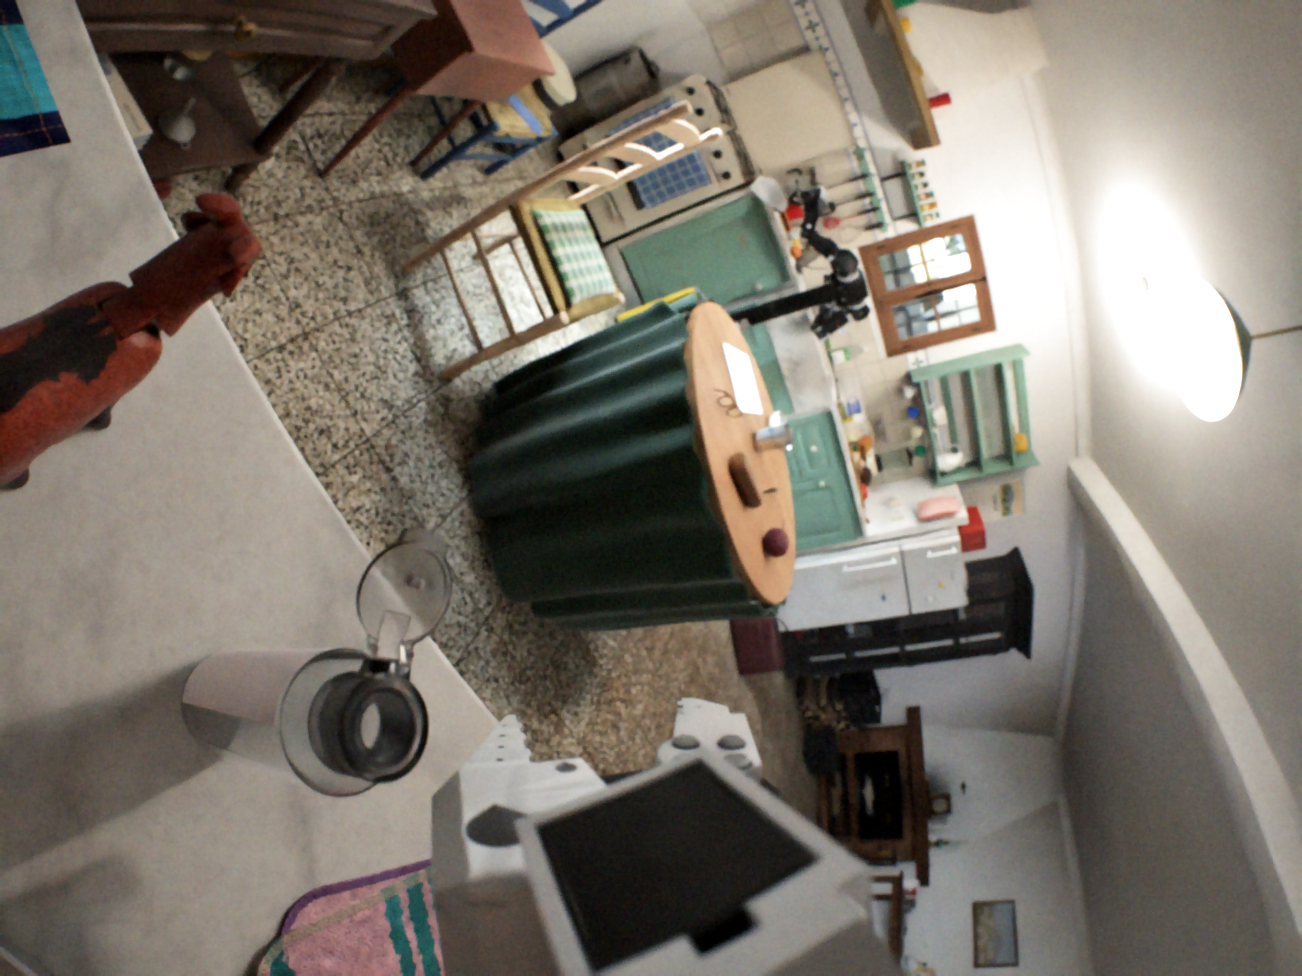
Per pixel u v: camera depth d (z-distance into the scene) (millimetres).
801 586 3486
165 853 117
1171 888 1783
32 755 92
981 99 2120
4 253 97
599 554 1380
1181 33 860
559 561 1438
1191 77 918
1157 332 1722
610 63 2312
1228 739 1296
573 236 1426
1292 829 913
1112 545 2432
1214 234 1134
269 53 1035
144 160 678
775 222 2378
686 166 2252
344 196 1297
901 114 2319
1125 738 2655
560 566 1439
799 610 3605
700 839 55
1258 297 1012
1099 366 2450
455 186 1746
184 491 150
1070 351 2660
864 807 4673
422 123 1621
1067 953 3017
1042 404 2897
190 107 697
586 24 1837
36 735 95
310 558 190
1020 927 3427
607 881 51
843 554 3322
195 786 132
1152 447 2007
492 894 66
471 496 1590
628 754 2061
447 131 1438
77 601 113
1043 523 3311
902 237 2693
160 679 131
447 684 237
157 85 681
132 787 115
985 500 3378
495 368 1795
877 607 3385
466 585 1503
